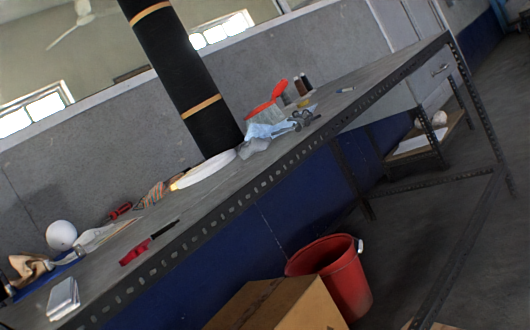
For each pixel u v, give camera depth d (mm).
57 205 1701
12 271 1536
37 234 1626
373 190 2971
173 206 1115
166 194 1401
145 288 734
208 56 2355
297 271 1866
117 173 1897
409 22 3996
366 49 3354
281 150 1056
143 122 2029
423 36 4092
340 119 1164
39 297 911
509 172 1874
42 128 1716
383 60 1875
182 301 1963
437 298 1293
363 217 2637
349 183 2472
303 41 2889
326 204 2696
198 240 821
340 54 3120
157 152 2044
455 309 1452
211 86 1610
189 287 2001
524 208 1775
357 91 1349
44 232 1646
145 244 789
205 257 2089
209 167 1291
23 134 1661
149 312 1852
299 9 2928
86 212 1773
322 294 1427
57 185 1717
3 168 1591
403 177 2898
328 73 2983
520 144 2371
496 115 3025
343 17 3253
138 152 1982
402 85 1484
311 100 1837
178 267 1988
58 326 629
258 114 1697
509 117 2848
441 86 4121
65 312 666
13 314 883
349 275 1673
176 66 1553
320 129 1105
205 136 1605
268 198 2414
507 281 1429
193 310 1987
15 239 1568
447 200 2250
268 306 1402
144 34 1542
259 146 1185
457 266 1407
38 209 1649
